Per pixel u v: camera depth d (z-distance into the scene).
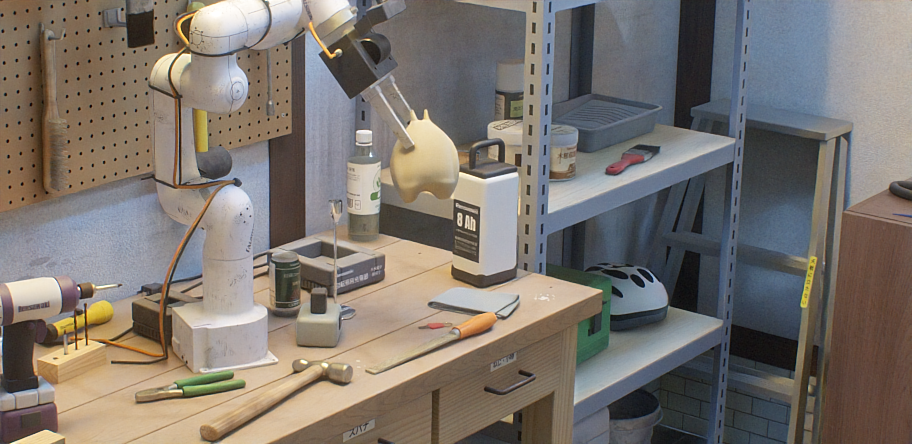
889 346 3.887
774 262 4.242
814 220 4.197
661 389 4.801
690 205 4.496
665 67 4.512
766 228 4.500
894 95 4.209
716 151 3.872
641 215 4.556
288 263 3.049
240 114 3.278
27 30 2.845
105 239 3.100
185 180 2.851
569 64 4.159
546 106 3.307
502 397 3.096
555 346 3.202
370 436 2.814
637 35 4.375
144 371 2.824
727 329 4.071
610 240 4.457
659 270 4.685
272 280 3.062
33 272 2.982
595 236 4.396
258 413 2.654
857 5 4.218
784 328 4.529
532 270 3.383
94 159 3.013
